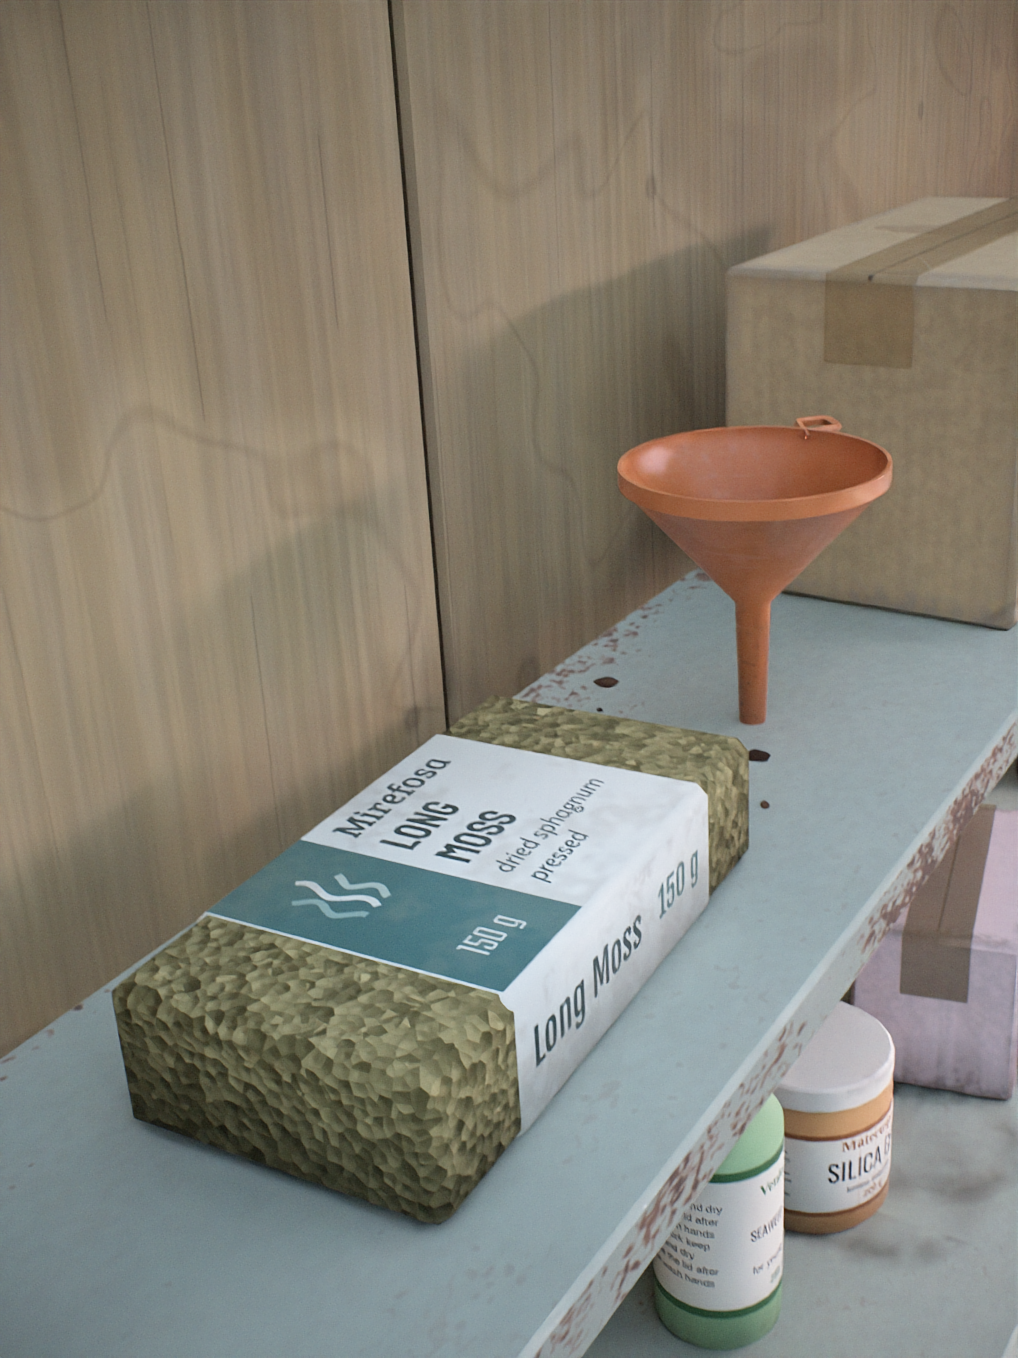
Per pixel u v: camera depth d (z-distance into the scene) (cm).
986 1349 73.7
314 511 60.9
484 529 71.3
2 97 45.8
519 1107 40.8
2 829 50.4
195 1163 41.3
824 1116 78.0
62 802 52.4
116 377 51.3
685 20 79.1
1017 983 86.3
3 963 51.4
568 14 70.1
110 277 50.4
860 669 67.6
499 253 68.6
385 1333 35.8
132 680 54.2
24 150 46.8
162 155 51.4
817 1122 78.0
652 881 46.3
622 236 77.4
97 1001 48.3
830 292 69.3
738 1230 71.4
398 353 63.7
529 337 71.8
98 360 50.5
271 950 42.1
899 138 106.5
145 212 51.2
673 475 63.2
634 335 80.0
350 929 42.8
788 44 89.6
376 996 39.9
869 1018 82.3
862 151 101.4
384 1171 38.3
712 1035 45.0
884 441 70.4
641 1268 39.6
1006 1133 87.1
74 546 51.0
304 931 42.8
